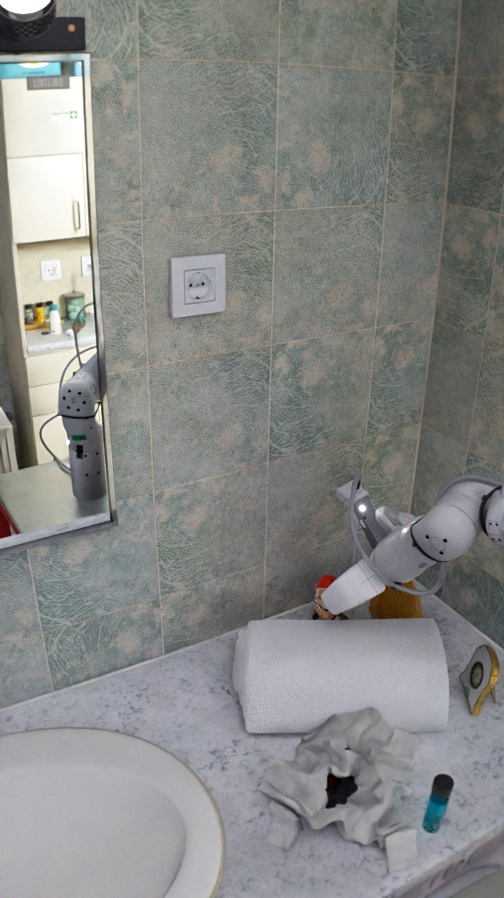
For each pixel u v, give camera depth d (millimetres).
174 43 864
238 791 1013
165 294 1003
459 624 1354
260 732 1092
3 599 1064
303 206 1056
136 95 870
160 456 1106
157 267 981
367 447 1323
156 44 854
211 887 863
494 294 1141
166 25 850
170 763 1044
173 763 1045
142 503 1123
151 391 1053
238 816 973
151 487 1120
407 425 1354
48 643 1138
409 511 1454
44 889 979
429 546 938
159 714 1147
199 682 1215
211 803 984
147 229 951
